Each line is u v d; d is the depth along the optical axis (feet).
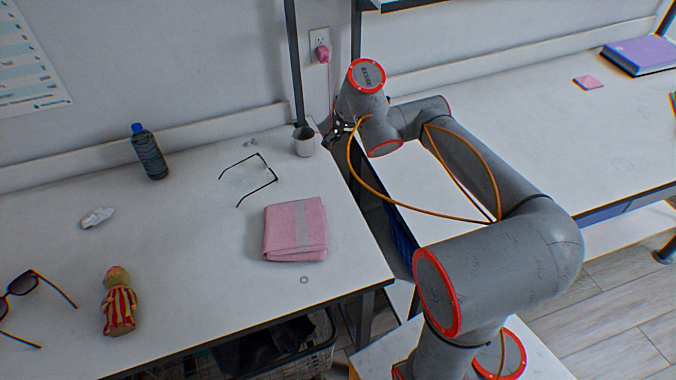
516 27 5.159
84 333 3.254
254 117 4.649
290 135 4.744
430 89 5.262
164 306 3.388
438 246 1.746
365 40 4.549
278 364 3.708
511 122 4.802
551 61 5.615
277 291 3.453
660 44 5.544
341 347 5.945
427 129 2.644
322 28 4.262
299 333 4.731
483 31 5.025
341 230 3.848
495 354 2.767
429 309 1.874
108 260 3.693
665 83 5.226
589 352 5.816
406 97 5.164
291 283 3.499
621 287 6.456
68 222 3.987
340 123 3.220
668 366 5.667
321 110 5.022
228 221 3.949
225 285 3.501
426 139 2.649
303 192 4.168
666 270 6.632
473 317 1.624
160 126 4.426
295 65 4.210
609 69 5.458
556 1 5.087
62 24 3.449
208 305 3.385
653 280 6.522
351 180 5.732
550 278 1.683
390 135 2.681
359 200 6.049
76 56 3.658
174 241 3.811
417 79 5.080
